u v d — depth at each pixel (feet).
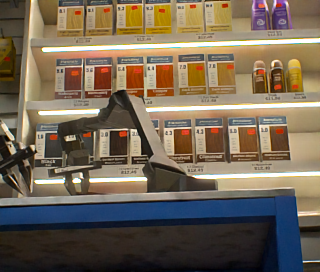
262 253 5.631
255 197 4.642
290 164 7.402
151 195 4.675
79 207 4.672
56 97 7.909
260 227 5.124
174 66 8.509
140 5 8.373
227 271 5.927
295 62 7.995
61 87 7.960
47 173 7.449
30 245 5.374
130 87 7.936
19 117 7.648
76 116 7.909
